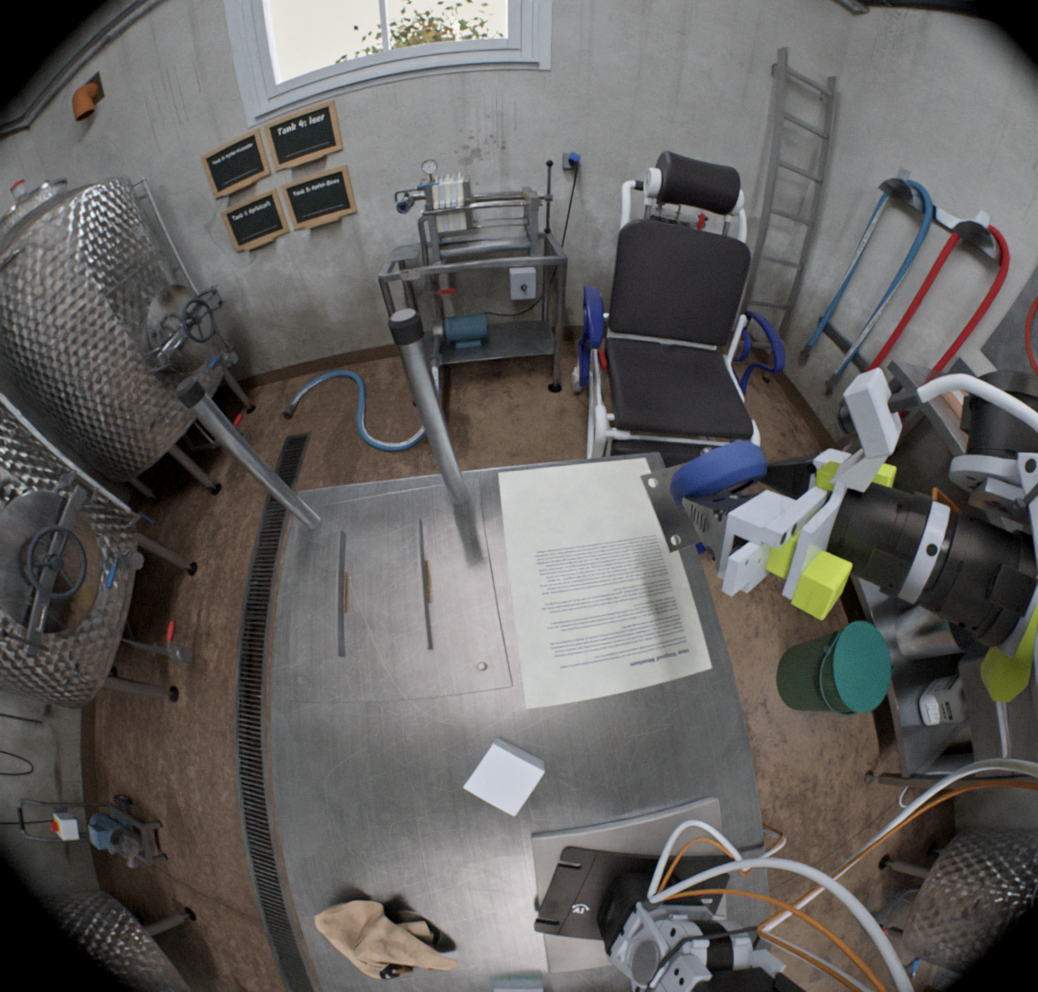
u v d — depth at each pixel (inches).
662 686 13.99
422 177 44.29
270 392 72.49
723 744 12.11
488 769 10.49
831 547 5.82
